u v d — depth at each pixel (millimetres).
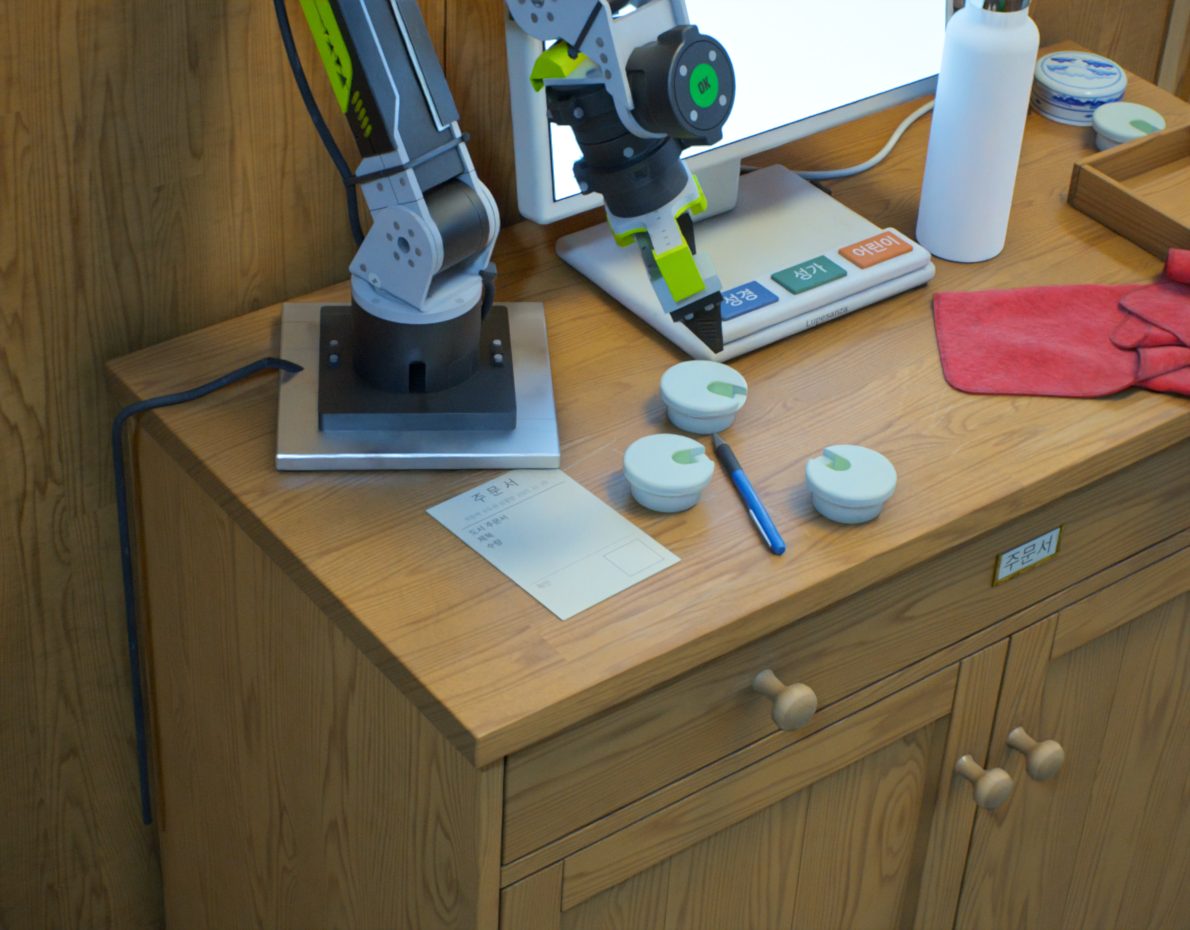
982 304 1911
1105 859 2185
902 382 1837
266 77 1792
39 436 1833
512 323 1853
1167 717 2116
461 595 1610
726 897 1822
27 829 2036
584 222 2008
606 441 1759
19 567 1886
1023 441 1781
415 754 1619
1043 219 2045
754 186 2024
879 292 1909
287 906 1911
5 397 1795
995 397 1826
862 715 1792
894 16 1919
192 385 1793
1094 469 1782
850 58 1906
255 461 1721
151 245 1806
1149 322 1894
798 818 1828
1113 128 2122
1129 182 2090
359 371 1759
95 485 1891
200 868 2053
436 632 1578
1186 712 2134
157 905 2185
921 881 1978
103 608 1961
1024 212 2053
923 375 1846
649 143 1530
